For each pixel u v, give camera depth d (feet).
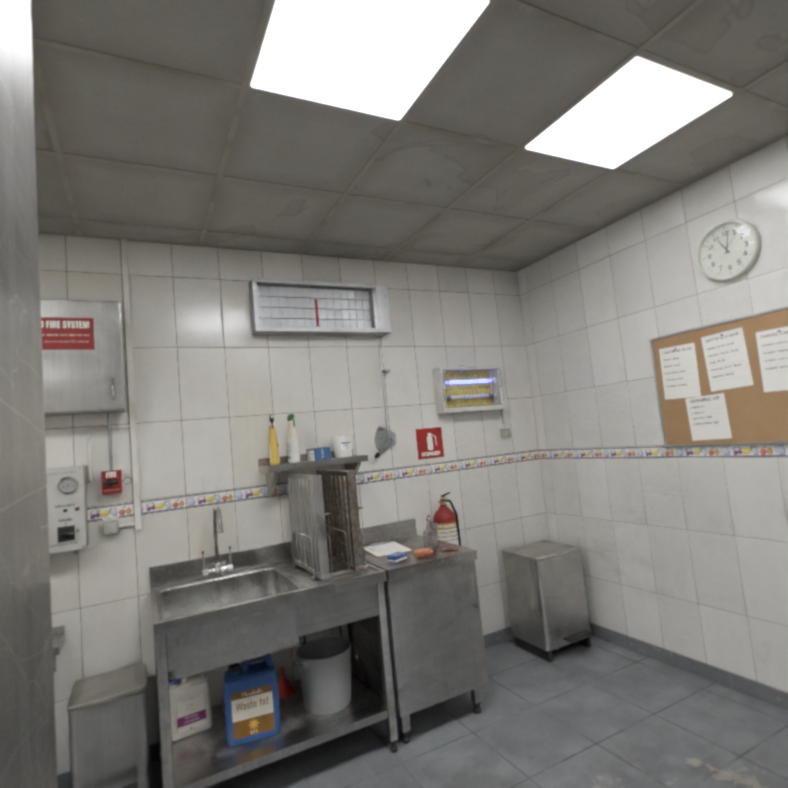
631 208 9.889
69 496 7.911
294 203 8.355
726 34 5.491
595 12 5.021
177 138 6.358
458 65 5.564
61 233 8.612
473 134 6.892
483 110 6.394
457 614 8.694
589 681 9.529
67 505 7.883
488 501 11.940
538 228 10.444
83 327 8.106
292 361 10.222
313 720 7.901
